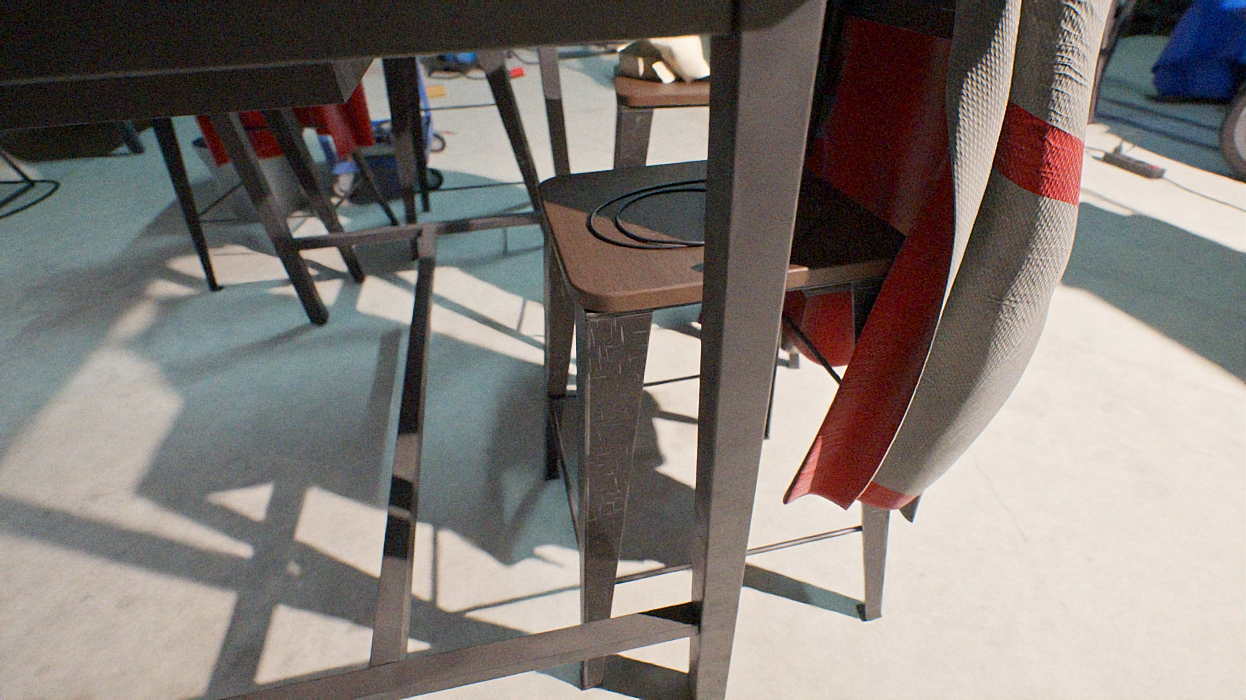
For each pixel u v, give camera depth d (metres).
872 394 0.624
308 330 1.625
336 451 1.246
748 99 0.291
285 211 2.266
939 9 0.537
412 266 1.911
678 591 0.965
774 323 0.388
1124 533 1.027
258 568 1.022
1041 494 1.100
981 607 0.926
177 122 3.468
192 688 0.862
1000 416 1.272
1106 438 1.210
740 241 0.343
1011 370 0.559
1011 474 1.141
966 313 0.538
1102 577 0.961
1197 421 1.241
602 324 0.529
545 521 1.086
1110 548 1.004
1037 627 0.898
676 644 0.894
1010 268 0.499
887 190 0.785
